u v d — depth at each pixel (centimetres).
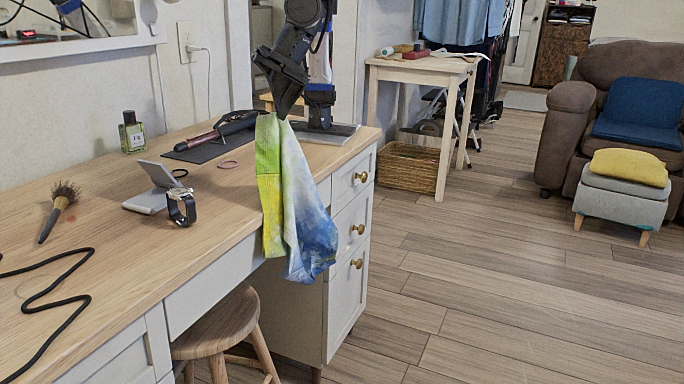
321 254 97.8
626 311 184.3
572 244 233.4
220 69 151.0
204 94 146.3
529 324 175.3
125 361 62.0
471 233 240.7
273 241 86.5
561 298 191.1
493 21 313.1
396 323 173.4
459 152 321.0
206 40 142.3
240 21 152.7
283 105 84.6
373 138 132.5
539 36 650.2
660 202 218.4
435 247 226.2
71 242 72.2
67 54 97.6
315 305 130.4
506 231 244.0
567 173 270.5
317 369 142.0
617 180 225.7
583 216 242.4
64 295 60.0
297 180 91.1
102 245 71.7
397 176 287.3
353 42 248.4
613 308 185.9
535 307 185.0
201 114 146.9
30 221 78.0
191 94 140.9
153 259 68.6
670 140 246.5
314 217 93.9
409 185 286.8
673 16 579.9
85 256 67.6
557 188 278.8
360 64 255.5
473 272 207.0
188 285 70.0
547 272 208.9
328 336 133.8
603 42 579.0
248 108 166.6
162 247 71.8
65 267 65.9
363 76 263.1
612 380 150.4
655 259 222.4
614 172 222.2
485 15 307.1
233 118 143.0
